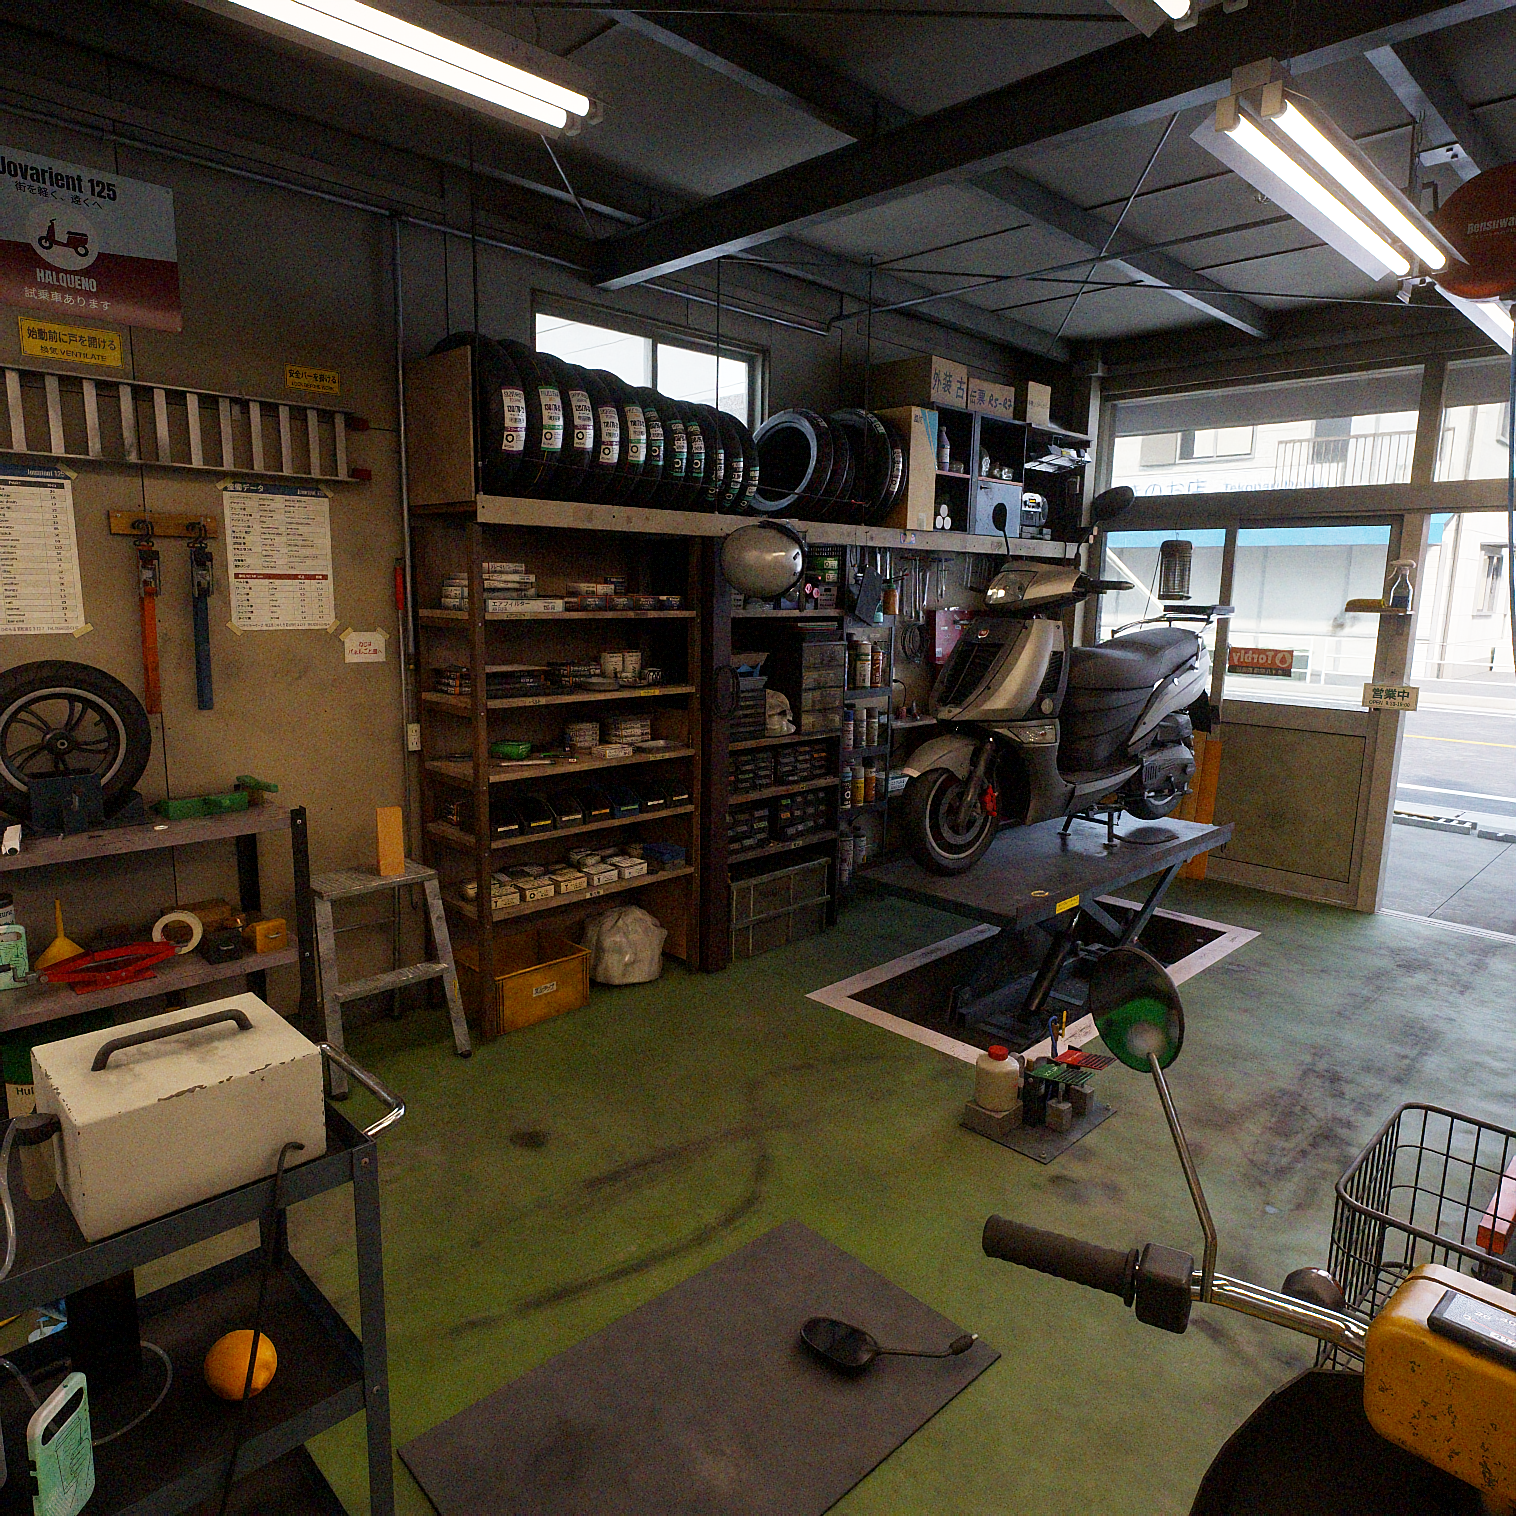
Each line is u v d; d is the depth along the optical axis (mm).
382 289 3090
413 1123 2758
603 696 3368
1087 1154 2666
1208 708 4440
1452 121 2595
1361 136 2863
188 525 2769
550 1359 1922
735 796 3887
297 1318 1400
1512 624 2779
